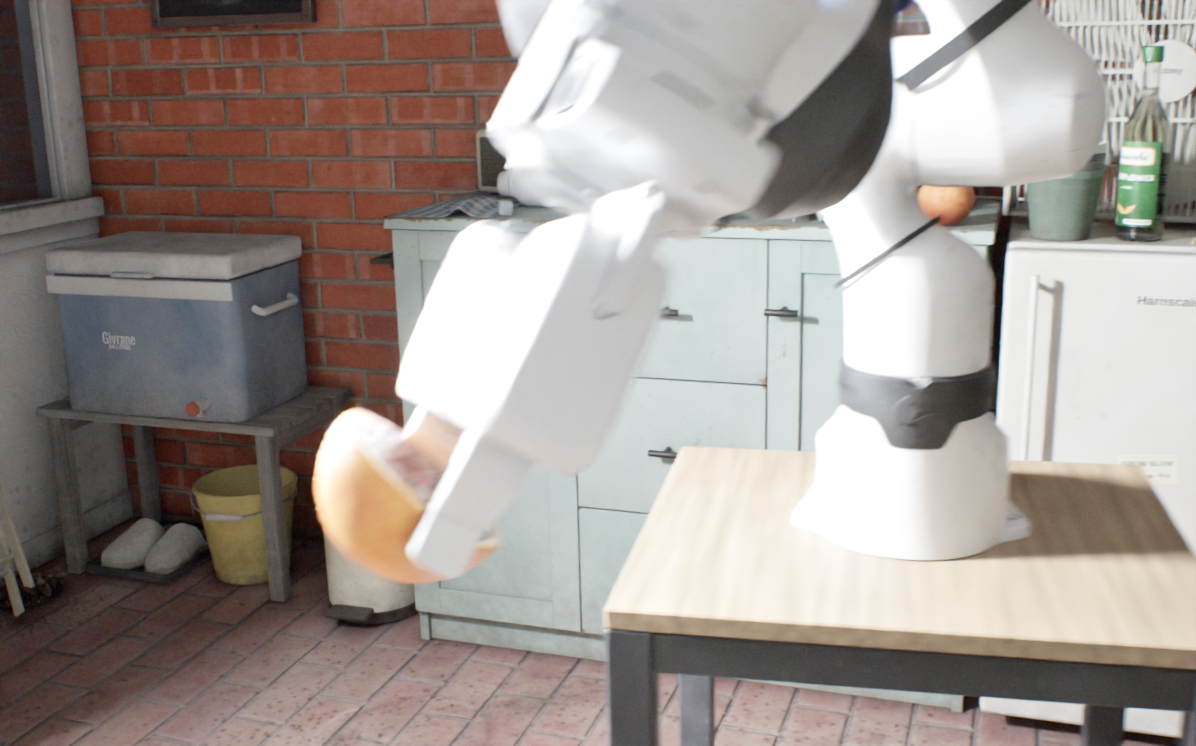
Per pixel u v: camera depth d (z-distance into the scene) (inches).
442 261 92.47
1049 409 79.11
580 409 14.56
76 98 119.16
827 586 36.67
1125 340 76.69
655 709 36.60
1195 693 32.80
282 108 113.38
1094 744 47.99
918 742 85.09
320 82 111.55
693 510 42.90
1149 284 75.49
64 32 117.14
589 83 15.48
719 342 86.91
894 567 37.88
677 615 35.15
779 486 45.02
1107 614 34.44
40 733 88.51
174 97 116.82
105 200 121.86
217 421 106.49
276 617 106.25
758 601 35.80
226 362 104.77
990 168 35.88
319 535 123.46
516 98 17.67
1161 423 77.17
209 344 104.79
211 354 104.97
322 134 112.74
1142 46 82.72
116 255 105.41
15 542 104.14
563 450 14.57
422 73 108.28
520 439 14.51
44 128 117.38
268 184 115.69
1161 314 75.68
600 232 15.01
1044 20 35.05
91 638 102.96
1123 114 83.06
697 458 48.27
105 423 125.67
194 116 116.46
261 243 108.12
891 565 38.03
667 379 89.03
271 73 112.88
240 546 111.32
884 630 34.01
